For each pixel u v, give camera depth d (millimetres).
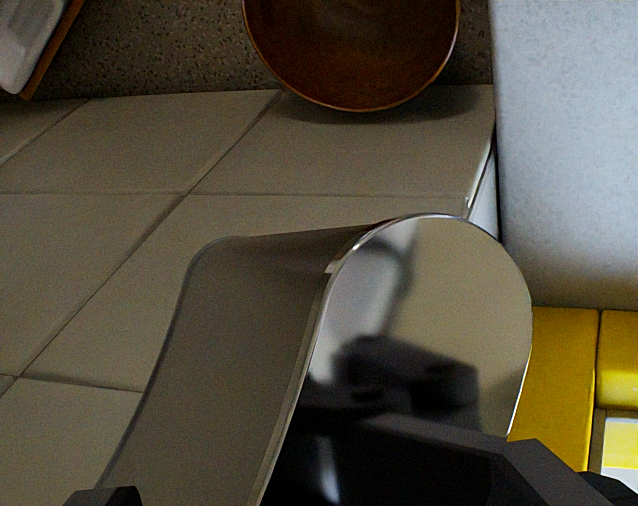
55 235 421
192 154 486
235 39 560
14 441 285
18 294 374
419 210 388
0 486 265
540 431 394
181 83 589
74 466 270
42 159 518
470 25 507
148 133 527
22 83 570
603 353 436
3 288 381
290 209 407
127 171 479
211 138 503
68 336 338
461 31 511
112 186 464
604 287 465
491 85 515
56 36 557
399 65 497
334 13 511
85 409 295
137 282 368
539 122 430
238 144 489
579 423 394
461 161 427
